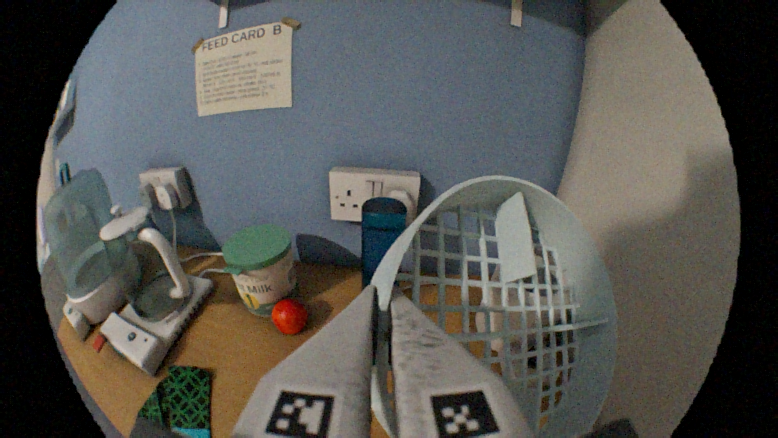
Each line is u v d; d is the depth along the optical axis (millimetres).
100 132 360
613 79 230
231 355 302
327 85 348
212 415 213
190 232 507
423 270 518
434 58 320
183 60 308
